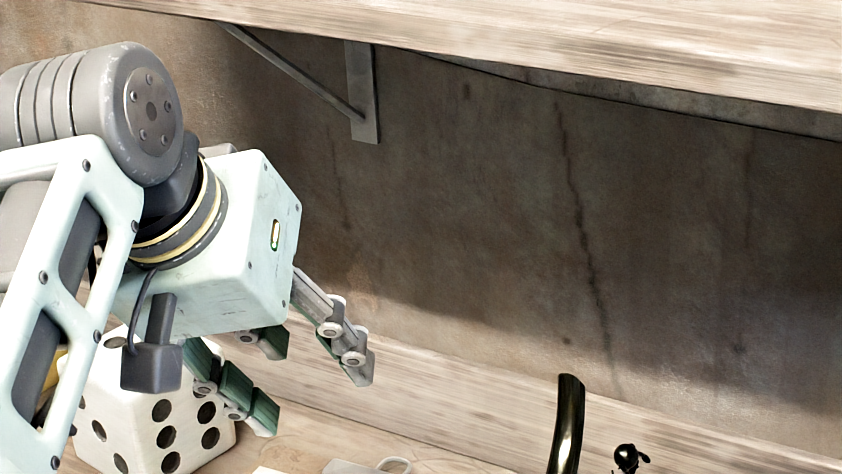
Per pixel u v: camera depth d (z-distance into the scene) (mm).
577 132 898
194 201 644
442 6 653
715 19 616
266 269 665
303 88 1009
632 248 915
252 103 1043
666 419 939
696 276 898
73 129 573
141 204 589
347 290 1077
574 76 883
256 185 670
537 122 911
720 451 923
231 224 655
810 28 598
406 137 977
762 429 923
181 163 625
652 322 933
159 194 623
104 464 1042
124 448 1007
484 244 982
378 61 960
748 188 849
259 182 673
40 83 582
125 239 573
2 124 584
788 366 890
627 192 898
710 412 940
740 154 841
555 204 933
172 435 1025
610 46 600
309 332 1089
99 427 1031
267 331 813
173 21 1050
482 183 959
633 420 951
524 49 624
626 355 957
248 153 680
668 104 855
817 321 864
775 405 909
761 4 634
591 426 974
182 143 623
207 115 1075
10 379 485
